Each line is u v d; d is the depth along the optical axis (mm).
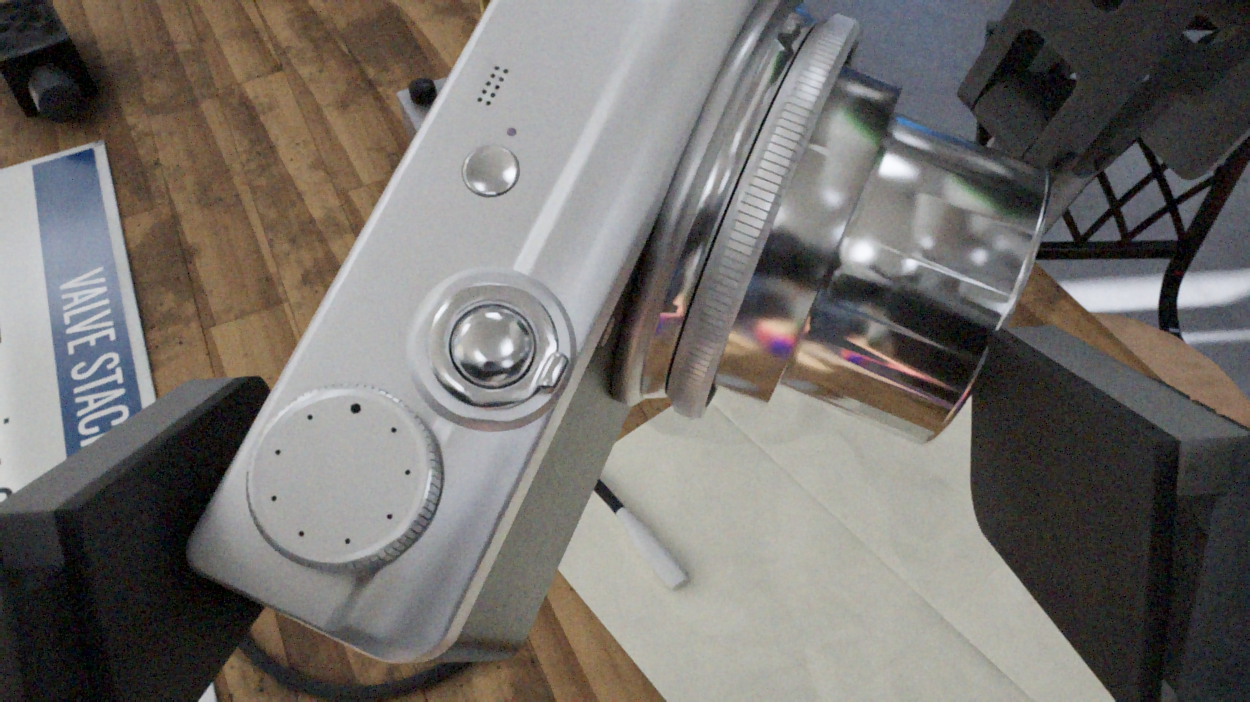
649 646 392
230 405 95
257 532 81
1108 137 199
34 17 645
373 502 78
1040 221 101
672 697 379
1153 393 78
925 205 101
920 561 410
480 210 89
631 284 97
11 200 586
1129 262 1707
